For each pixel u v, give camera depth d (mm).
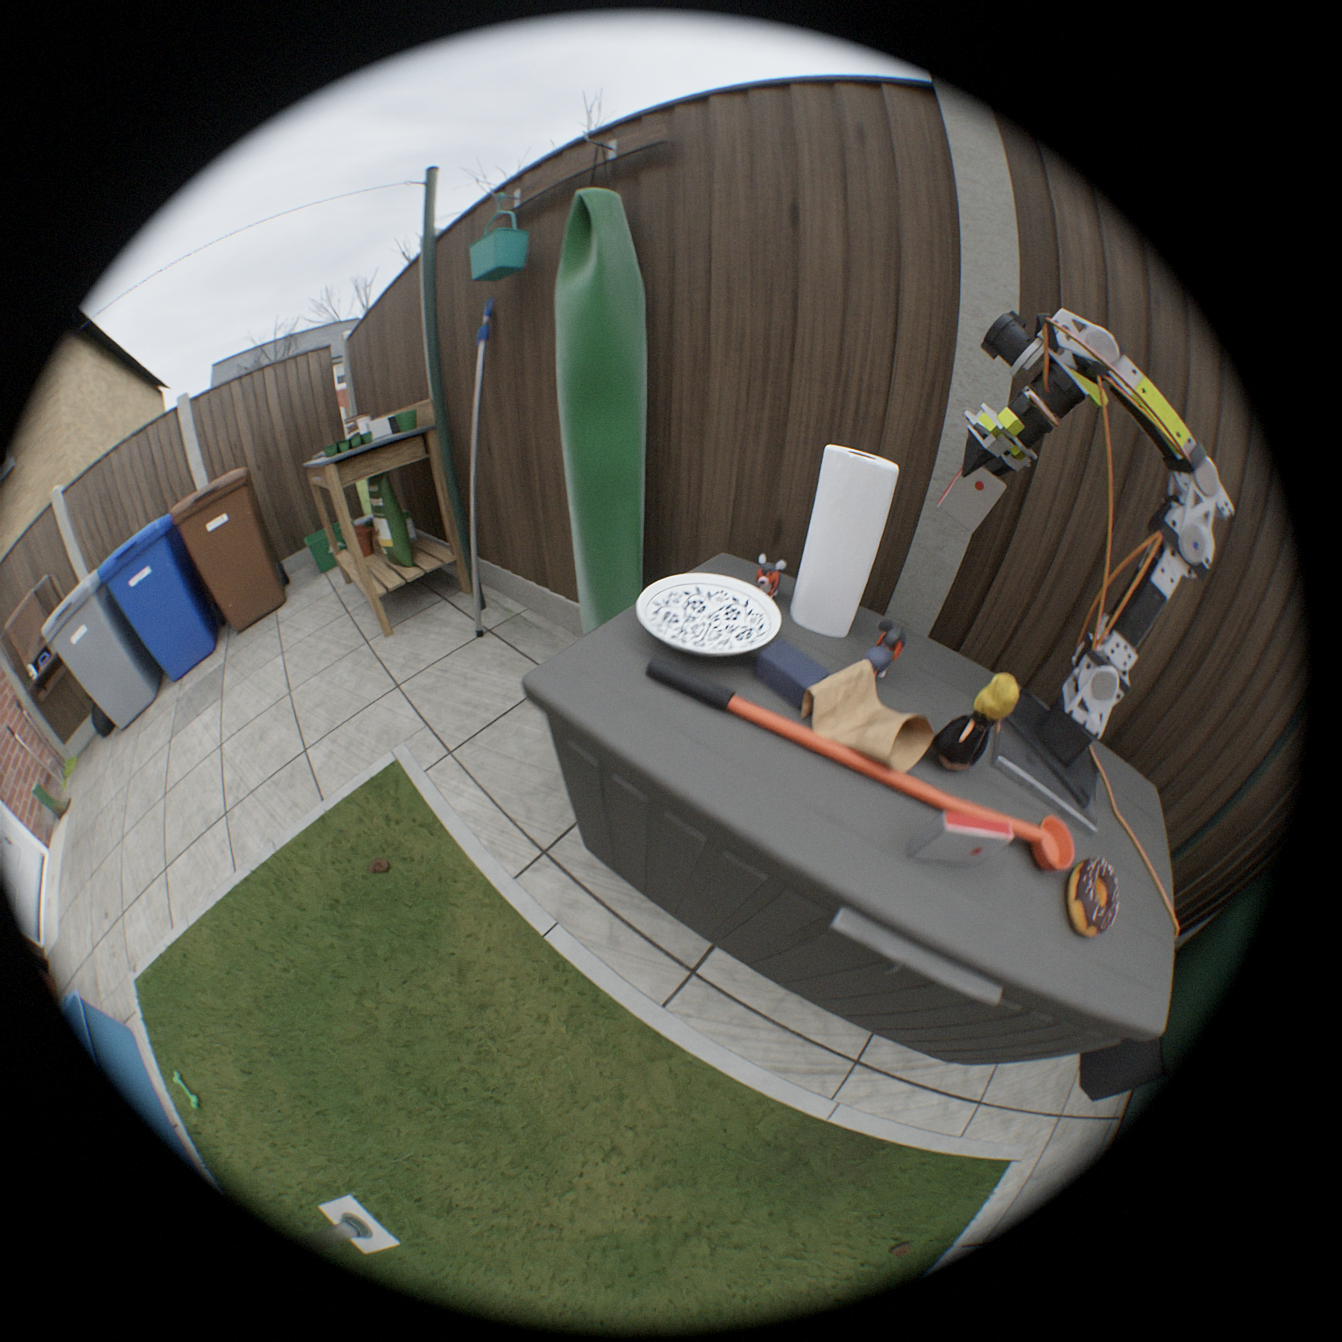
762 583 574
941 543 513
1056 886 214
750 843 329
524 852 858
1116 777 290
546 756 1082
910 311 324
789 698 446
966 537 474
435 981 585
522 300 744
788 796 354
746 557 857
